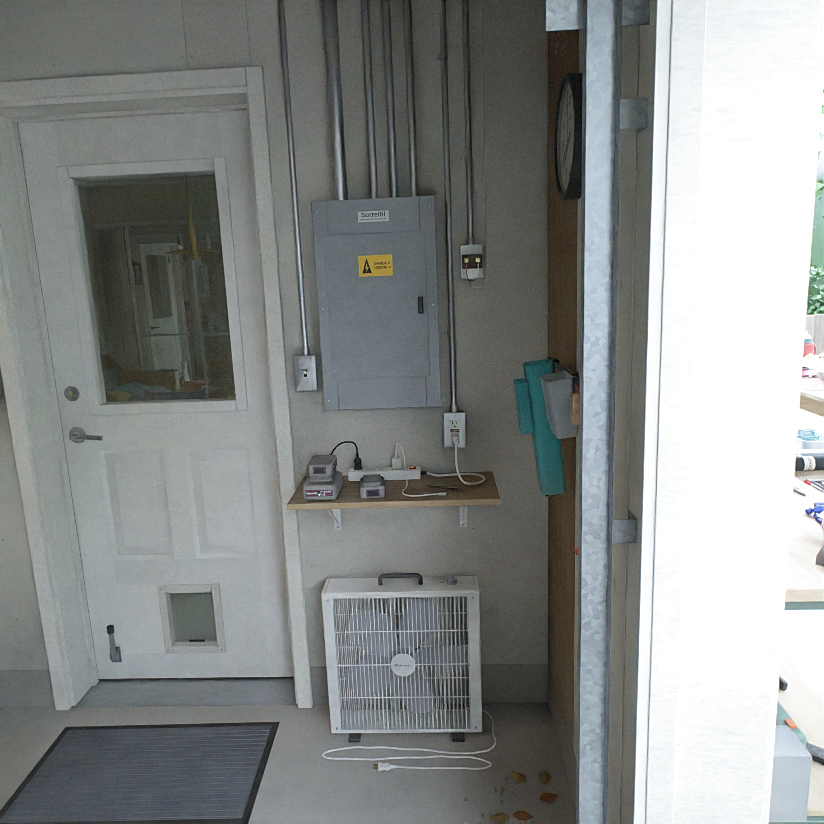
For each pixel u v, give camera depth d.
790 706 1.824
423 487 2.093
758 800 1.223
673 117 0.992
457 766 2.106
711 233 1.033
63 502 2.456
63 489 2.453
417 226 1.987
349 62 2.009
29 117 2.200
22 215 2.264
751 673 1.174
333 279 2.024
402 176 2.067
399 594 2.148
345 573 2.336
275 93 2.036
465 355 2.167
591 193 1.106
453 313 2.122
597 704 1.289
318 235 2.006
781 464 1.099
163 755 2.208
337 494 2.020
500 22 1.969
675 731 1.190
